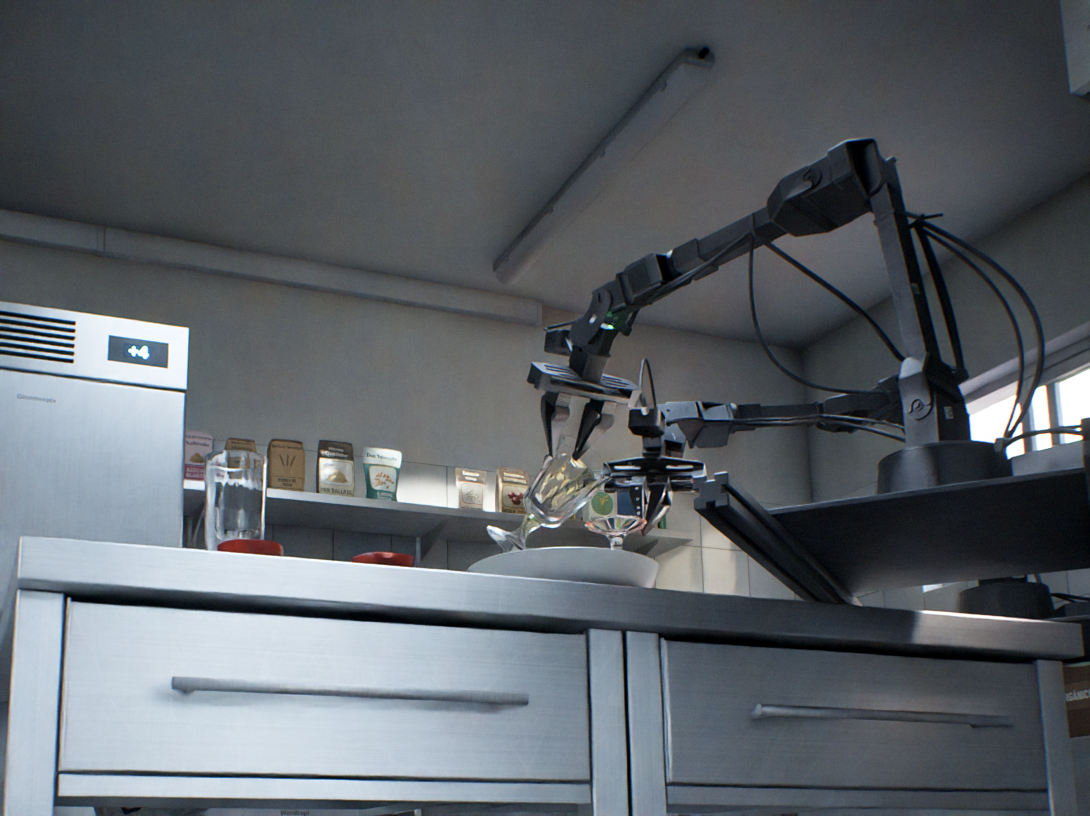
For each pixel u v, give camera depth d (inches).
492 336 180.48
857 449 186.88
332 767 47.51
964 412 52.39
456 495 173.86
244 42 125.85
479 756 49.75
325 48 126.88
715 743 53.77
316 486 157.07
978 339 165.71
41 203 155.27
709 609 53.48
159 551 45.42
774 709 53.10
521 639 51.34
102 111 136.88
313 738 47.45
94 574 44.44
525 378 181.20
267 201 155.32
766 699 55.12
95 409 124.66
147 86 132.66
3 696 70.44
